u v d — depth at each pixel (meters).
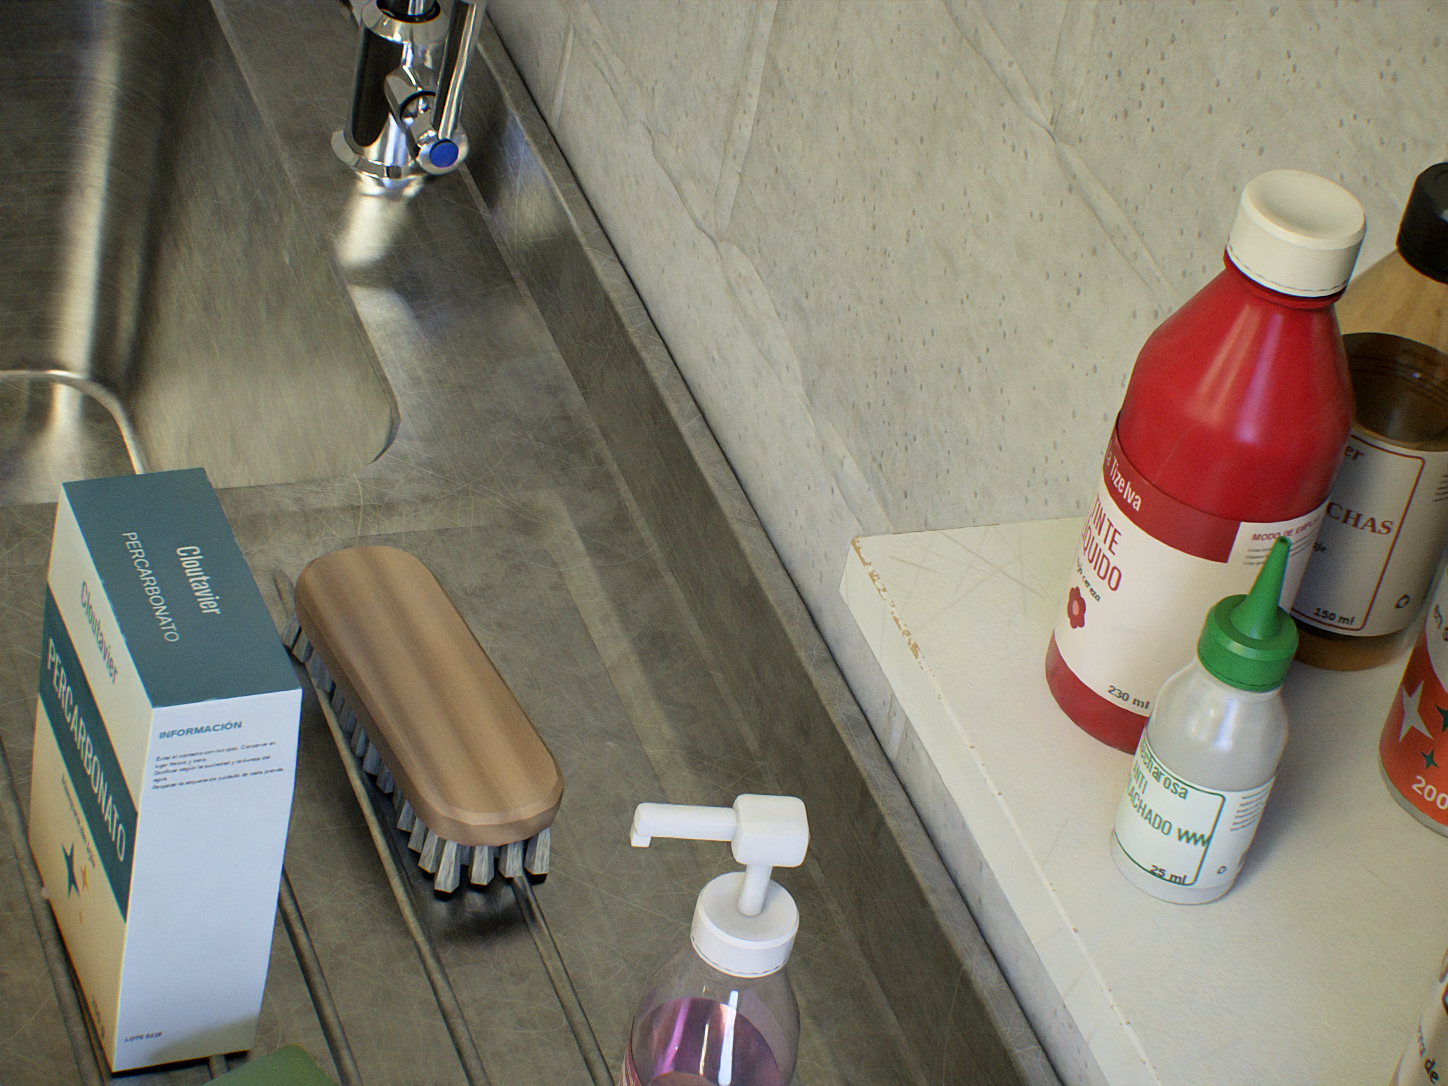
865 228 1.387
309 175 1.737
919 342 1.351
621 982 1.381
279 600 1.512
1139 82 1.182
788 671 1.450
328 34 1.834
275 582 1.519
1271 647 0.846
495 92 1.716
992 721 0.928
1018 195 1.268
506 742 1.411
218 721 1.210
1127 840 0.884
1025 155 1.261
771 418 1.484
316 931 1.373
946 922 1.339
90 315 2.025
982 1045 1.314
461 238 1.719
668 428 1.548
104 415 2.029
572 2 1.654
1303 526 0.886
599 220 1.647
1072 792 0.912
